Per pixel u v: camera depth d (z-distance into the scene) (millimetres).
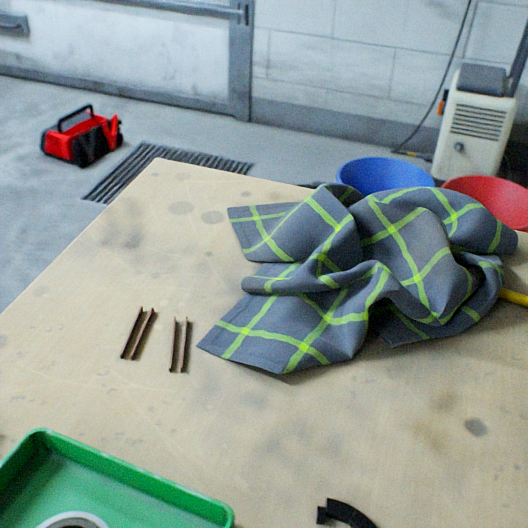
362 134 2674
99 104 2898
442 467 358
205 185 591
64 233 2092
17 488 333
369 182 2079
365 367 416
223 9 2574
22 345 420
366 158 2033
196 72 2802
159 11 2700
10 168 2411
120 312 449
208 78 2799
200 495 313
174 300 461
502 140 2163
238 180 601
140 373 405
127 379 400
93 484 336
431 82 2466
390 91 2536
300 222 494
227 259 503
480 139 2181
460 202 519
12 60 3075
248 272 491
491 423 384
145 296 464
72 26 2870
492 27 2292
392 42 2430
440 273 442
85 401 385
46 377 399
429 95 2496
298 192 588
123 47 2848
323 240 490
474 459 363
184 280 480
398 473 354
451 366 420
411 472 355
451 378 412
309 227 492
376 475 352
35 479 337
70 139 2403
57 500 328
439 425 381
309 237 492
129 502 329
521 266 511
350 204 532
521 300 468
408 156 2617
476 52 2355
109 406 383
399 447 368
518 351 434
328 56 2538
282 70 2631
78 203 2238
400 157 2607
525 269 508
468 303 458
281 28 2536
